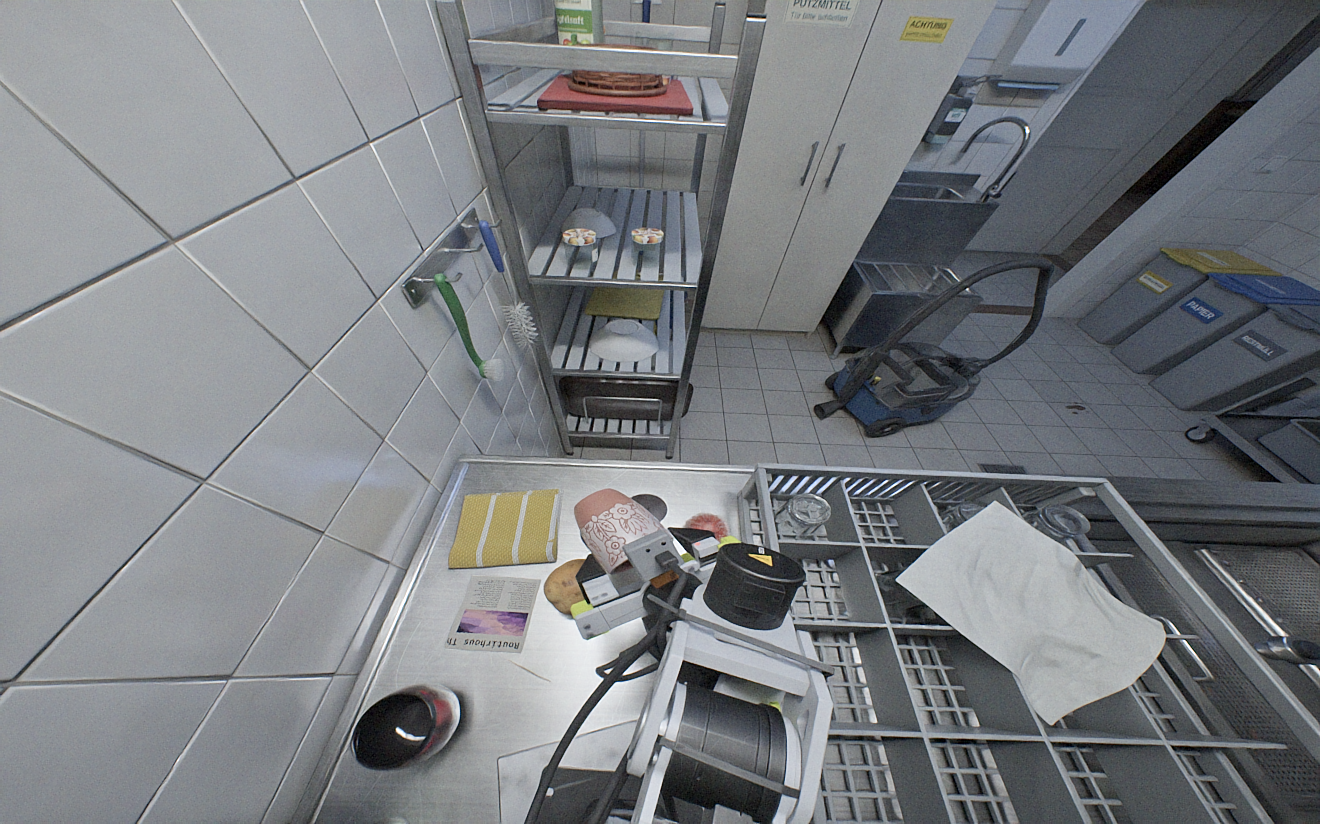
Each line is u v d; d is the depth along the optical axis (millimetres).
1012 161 1704
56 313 229
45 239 223
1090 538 832
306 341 397
